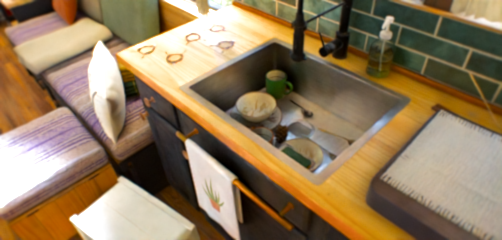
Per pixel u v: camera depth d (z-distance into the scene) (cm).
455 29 98.7
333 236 85.5
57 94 211.8
